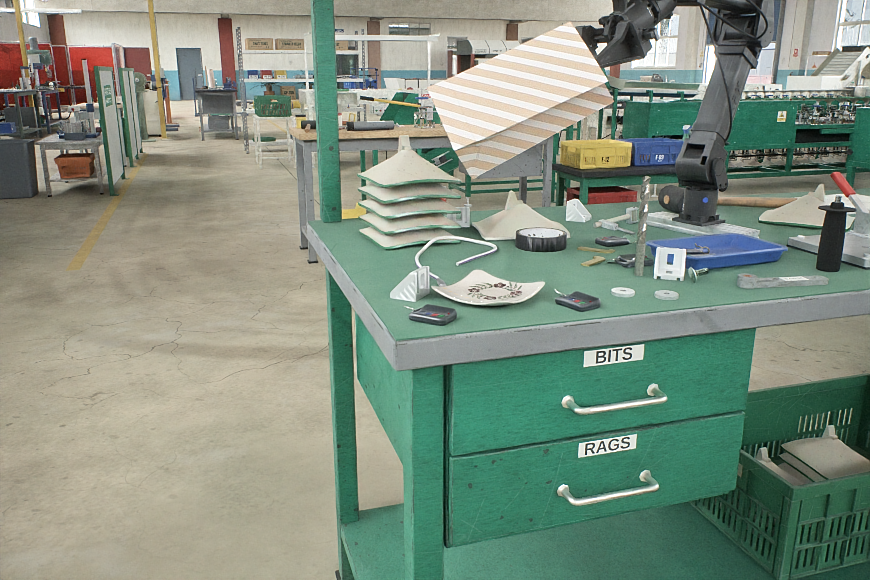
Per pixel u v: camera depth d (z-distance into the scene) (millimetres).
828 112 7692
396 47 32649
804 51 24867
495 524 999
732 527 1587
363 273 1131
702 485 1094
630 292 1015
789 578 1458
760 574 1491
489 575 1489
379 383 1341
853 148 5961
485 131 1075
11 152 6823
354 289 1066
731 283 1076
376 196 1291
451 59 32622
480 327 892
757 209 1653
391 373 1238
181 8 28323
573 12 33050
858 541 1500
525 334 898
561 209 1655
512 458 978
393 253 1256
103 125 6933
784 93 10960
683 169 1364
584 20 33306
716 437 1076
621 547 1576
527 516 1012
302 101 9265
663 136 7128
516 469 985
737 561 1531
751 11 1334
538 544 1586
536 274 1125
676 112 6913
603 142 5403
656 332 956
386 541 1597
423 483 959
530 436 977
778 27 25856
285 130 15021
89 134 7320
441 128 4700
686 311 964
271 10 29295
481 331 883
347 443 1608
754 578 1479
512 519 1006
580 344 926
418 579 998
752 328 1041
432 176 1285
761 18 1318
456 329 885
